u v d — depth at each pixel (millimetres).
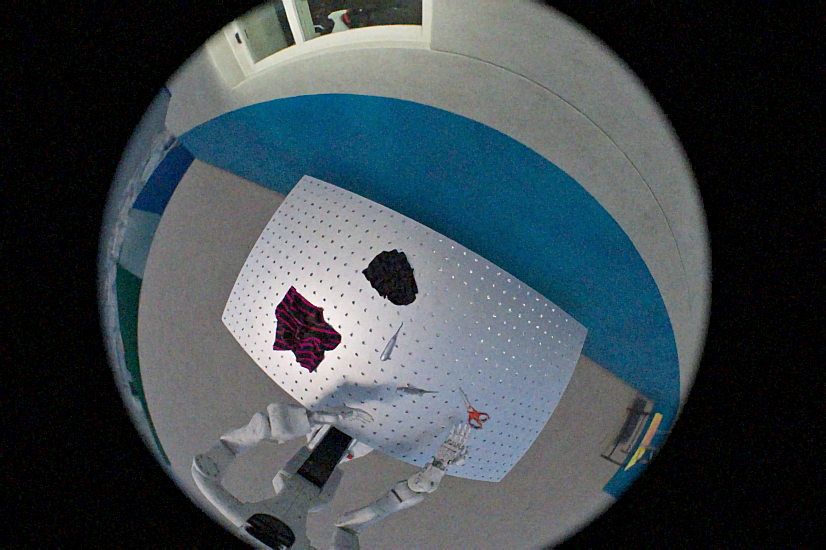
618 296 429
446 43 151
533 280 795
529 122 240
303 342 640
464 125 339
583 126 160
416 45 188
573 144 212
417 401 592
